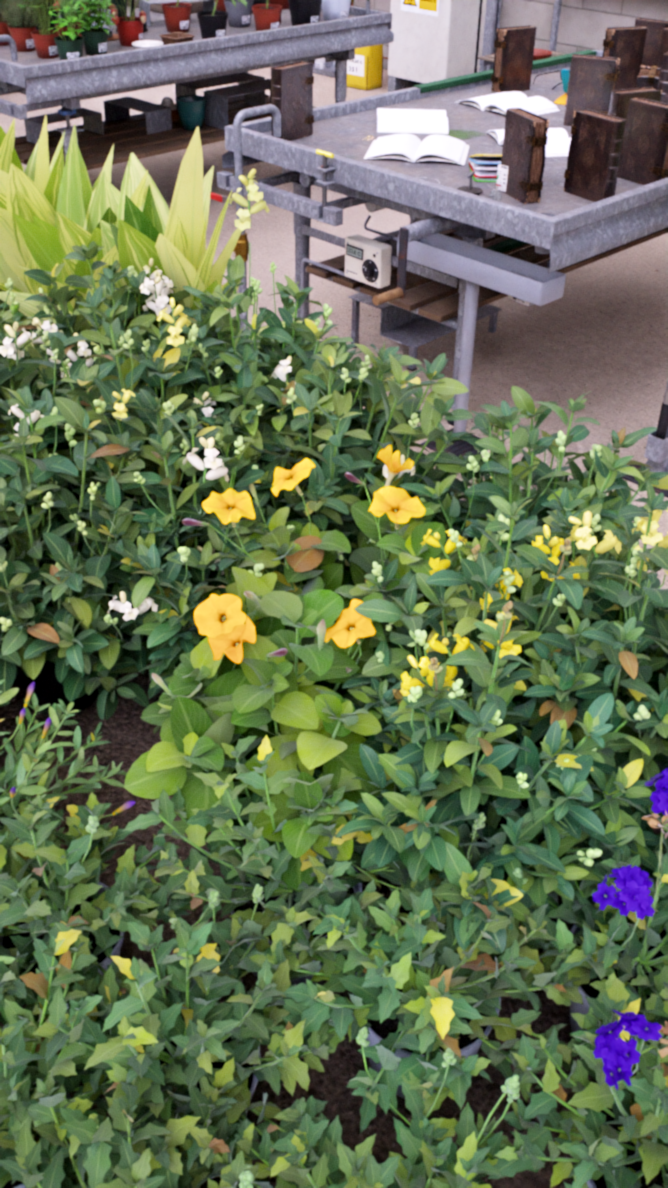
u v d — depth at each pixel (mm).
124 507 1203
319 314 1477
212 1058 855
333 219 3086
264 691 1054
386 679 1097
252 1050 913
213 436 1261
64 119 4689
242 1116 867
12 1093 815
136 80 4258
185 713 1070
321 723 1099
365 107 3628
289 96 3231
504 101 3716
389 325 3753
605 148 2783
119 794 1296
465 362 3132
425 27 6694
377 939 942
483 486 1329
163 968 937
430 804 984
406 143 3212
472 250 3030
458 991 962
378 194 2982
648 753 1000
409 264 3268
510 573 1028
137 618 1271
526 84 3907
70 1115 800
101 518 1251
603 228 2802
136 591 1181
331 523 1349
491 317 3953
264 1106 864
